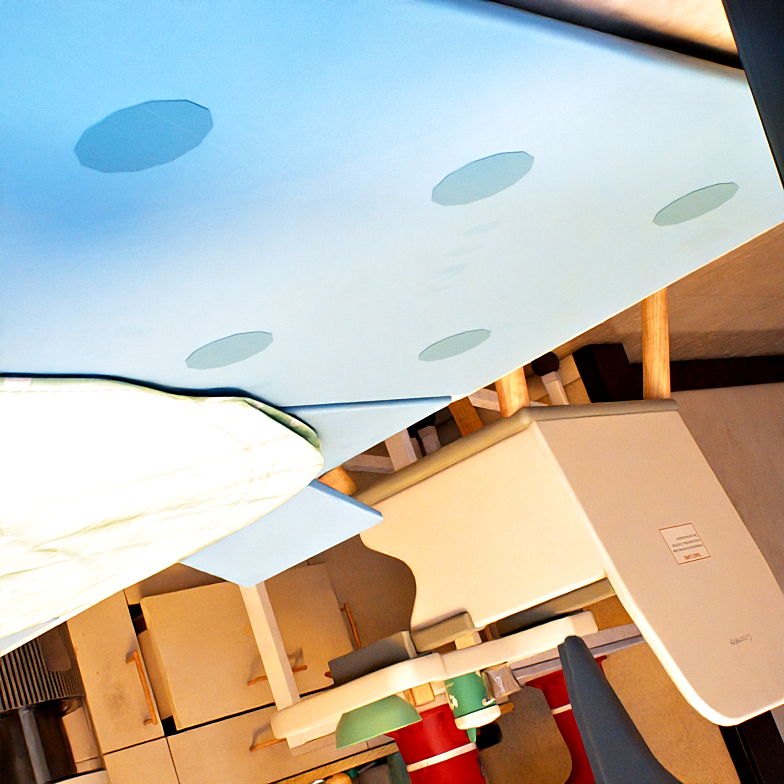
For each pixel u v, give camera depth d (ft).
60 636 4.225
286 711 6.058
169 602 9.640
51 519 1.112
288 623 10.295
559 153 0.755
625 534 5.377
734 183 0.909
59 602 1.465
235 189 0.660
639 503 5.584
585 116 0.718
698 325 13.256
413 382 1.132
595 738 0.526
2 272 0.663
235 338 0.871
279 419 1.076
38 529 1.130
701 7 0.697
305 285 0.822
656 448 5.945
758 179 0.919
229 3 0.506
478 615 5.588
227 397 0.965
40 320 0.737
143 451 1.003
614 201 0.863
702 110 0.766
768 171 0.910
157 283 0.741
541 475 5.377
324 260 0.792
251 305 0.824
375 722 6.081
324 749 10.289
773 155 0.519
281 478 1.238
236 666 9.811
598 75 0.675
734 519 6.056
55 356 0.797
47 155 0.569
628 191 0.854
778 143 0.491
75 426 0.903
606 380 12.449
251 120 0.598
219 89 0.564
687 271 1.084
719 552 5.799
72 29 0.489
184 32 0.515
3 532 1.102
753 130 0.824
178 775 9.355
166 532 1.308
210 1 0.501
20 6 0.467
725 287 12.152
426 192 0.745
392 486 5.806
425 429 12.444
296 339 0.917
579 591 6.544
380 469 11.164
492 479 5.524
